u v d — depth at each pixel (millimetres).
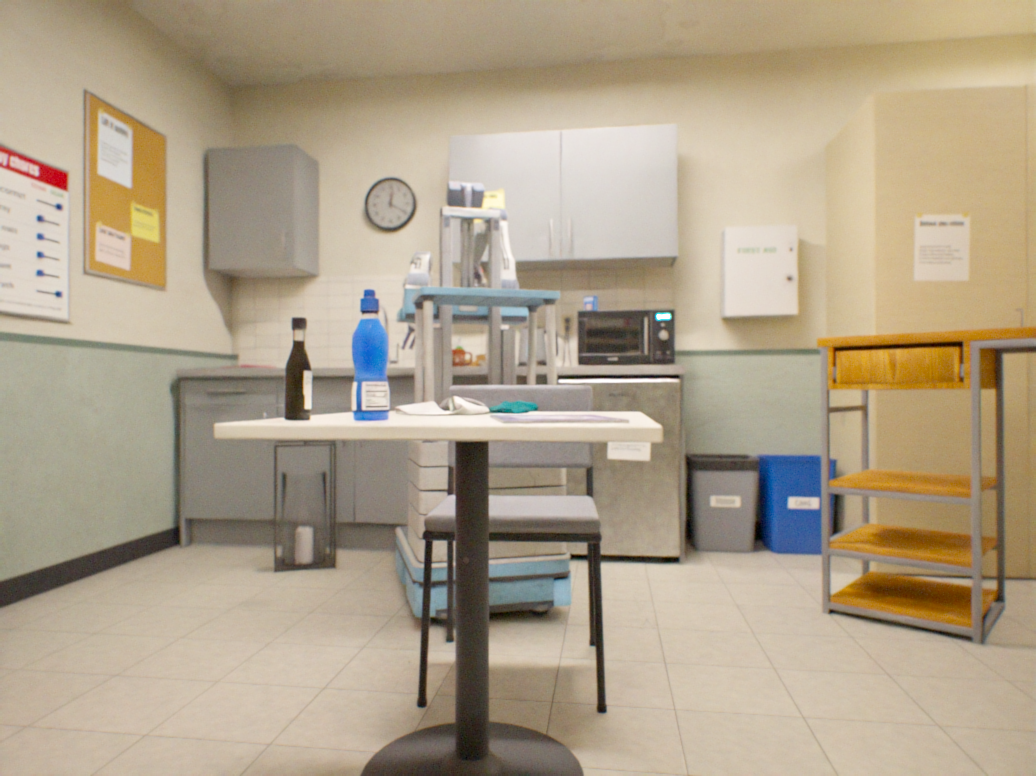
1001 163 2981
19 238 2669
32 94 2750
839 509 3523
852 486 2462
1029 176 2965
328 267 4115
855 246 3284
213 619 2469
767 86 3773
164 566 3220
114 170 3186
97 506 3094
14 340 2664
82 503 3006
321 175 4125
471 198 2895
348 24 3493
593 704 1794
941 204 3013
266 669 2023
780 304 3611
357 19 3446
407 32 3572
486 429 1096
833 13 3398
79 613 2538
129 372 3302
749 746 1581
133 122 3316
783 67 3762
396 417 1422
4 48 2623
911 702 1803
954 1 3295
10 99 2649
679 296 3831
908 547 2432
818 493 3409
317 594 2771
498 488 2424
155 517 3488
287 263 3799
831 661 2077
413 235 4044
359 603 2653
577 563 3265
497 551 2415
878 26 3520
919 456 3019
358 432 1125
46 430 2814
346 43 3683
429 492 2359
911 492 2339
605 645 2211
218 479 3579
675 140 3514
